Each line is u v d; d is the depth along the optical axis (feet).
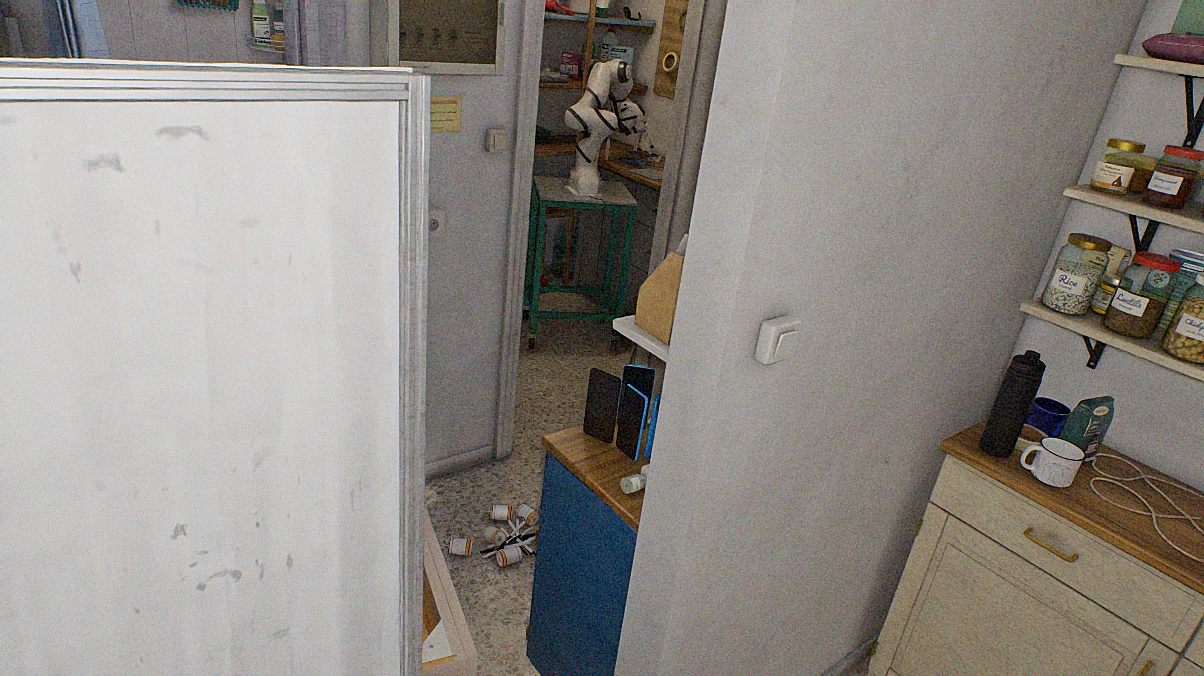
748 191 3.596
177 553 2.246
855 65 3.626
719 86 3.620
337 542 2.558
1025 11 4.395
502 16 6.924
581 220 14.398
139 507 2.121
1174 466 5.770
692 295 4.028
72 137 1.677
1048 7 4.542
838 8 3.386
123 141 1.743
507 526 8.595
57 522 1.964
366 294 2.294
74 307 1.802
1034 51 4.654
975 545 5.899
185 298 1.955
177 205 1.856
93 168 1.730
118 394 1.962
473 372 8.980
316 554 2.540
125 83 1.615
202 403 2.095
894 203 4.361
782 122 3.466
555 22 13.989
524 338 12.999
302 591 2.593
